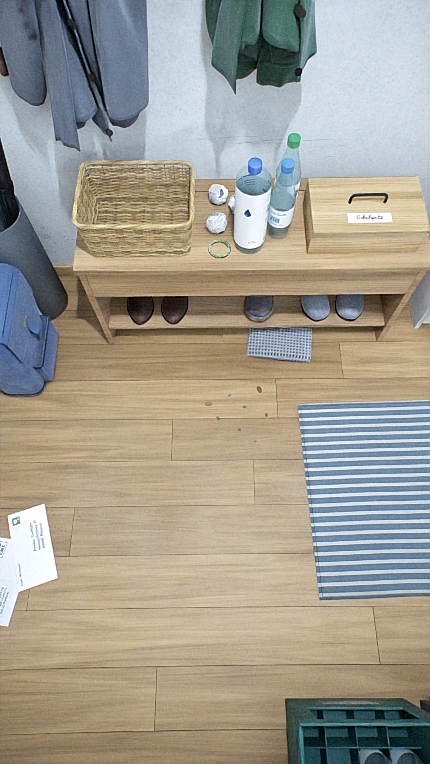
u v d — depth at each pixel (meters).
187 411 1.626
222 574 1.425
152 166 1.280
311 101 1.216
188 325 1.637
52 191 1.474
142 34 0.991
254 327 1.650
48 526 1.480
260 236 1.260
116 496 1.515
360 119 1.263
